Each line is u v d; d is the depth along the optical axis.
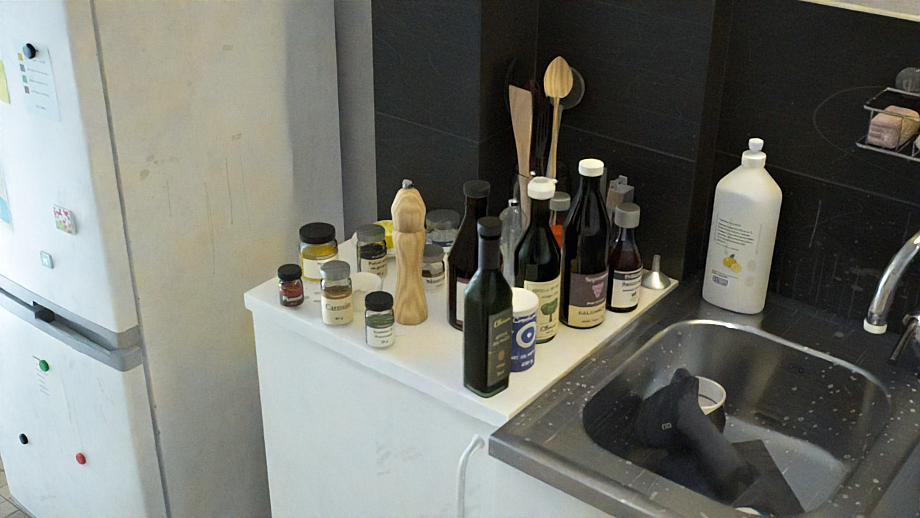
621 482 1.298
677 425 1.496
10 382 2.193
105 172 1.727
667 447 1.551
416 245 1.544
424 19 1.671
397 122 1.790
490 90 1.679
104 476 2.076
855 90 1.505
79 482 2.154
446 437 1.523
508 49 1.684
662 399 1.525
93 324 1.885
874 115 1.501
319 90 2.058
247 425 2.186
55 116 1.705
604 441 1.523
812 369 1.566
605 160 1.741
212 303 2.004
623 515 1.273
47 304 1.956
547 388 1.476
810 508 1.494
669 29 1.583
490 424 1.437
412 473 1.604
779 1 1.526
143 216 1.814
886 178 1.523
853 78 1.500
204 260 1.955
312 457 1.756
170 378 1.976
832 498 1.275
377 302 1.513
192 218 1.902
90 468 2.099
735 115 1.634
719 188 1.589
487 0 1.603
